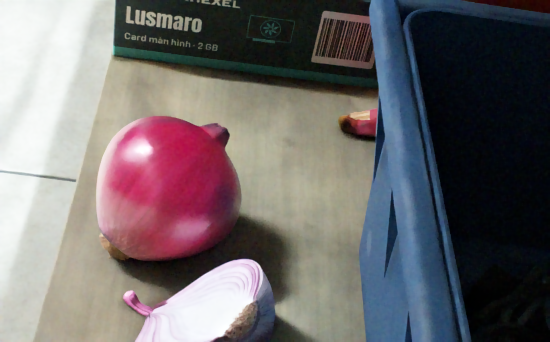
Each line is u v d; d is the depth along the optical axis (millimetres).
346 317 463
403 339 324
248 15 581
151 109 565
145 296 451
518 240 512
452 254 297
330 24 588
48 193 733
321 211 521
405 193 319
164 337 403
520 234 509
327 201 528
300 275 480
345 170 553
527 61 439
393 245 380
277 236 499
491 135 466
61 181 746
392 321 382
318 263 489
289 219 511
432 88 449
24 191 730
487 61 439
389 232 375
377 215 439
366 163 561
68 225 478
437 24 426
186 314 413
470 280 493
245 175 533
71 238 472
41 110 811
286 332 449
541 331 447
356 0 577
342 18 585
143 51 599
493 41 432
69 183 746
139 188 423
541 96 452
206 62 606
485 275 465
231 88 597
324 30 591
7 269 666
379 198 437
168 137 430
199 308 411
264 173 537
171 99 577
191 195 425
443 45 433
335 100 607
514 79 445
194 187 425
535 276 443
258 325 390
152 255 444
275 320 453
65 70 862
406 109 355
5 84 830
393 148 343
